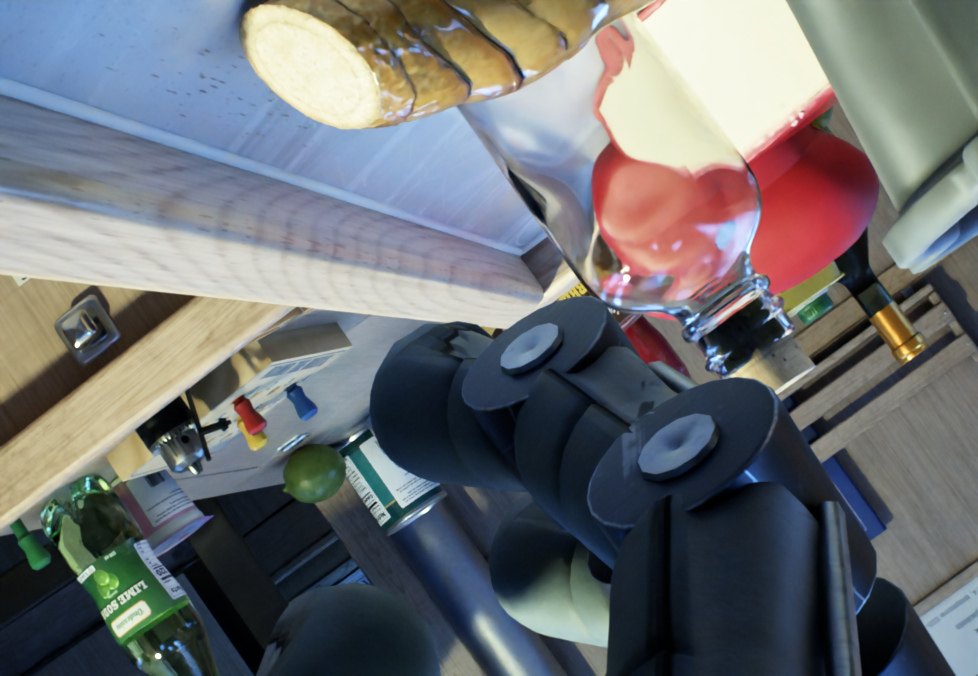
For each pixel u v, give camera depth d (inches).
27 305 62.12
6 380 62.20
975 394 115.63
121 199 13.38
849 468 116.74
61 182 12.39
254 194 16.90
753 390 5.70
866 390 116.64
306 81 14.02
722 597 5.13
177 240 14.76
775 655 4.94
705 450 5.57
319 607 7.76
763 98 21.10
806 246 24.75
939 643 115.60
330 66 13.78
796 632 5.06
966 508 115.63
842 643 5.06
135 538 65.78
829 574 5.30
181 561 116.21
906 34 12.43
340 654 7.59
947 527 115.79
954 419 115.81
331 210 19.46
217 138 16.19
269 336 64.49
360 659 7.59
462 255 25.15
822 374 117.06
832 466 115.28
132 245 14.14
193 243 15.11
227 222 15.60
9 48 11.98
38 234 12.60
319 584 166.95
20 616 95.03
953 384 115.84
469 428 6.84
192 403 61.59
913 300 114.02
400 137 19.89
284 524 165.55
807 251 24.80
